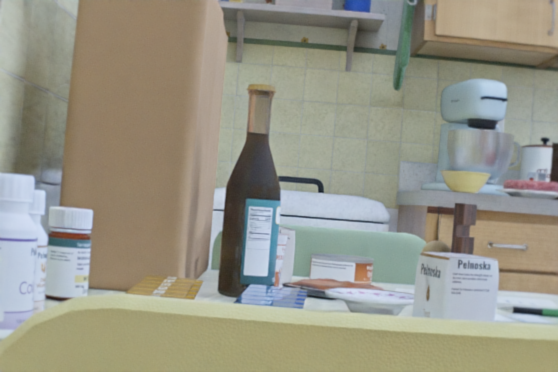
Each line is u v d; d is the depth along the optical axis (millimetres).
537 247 2465
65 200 957
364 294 952
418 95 3095
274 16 2980
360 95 3095
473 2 2761
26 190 612
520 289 2463
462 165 2725
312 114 3094
